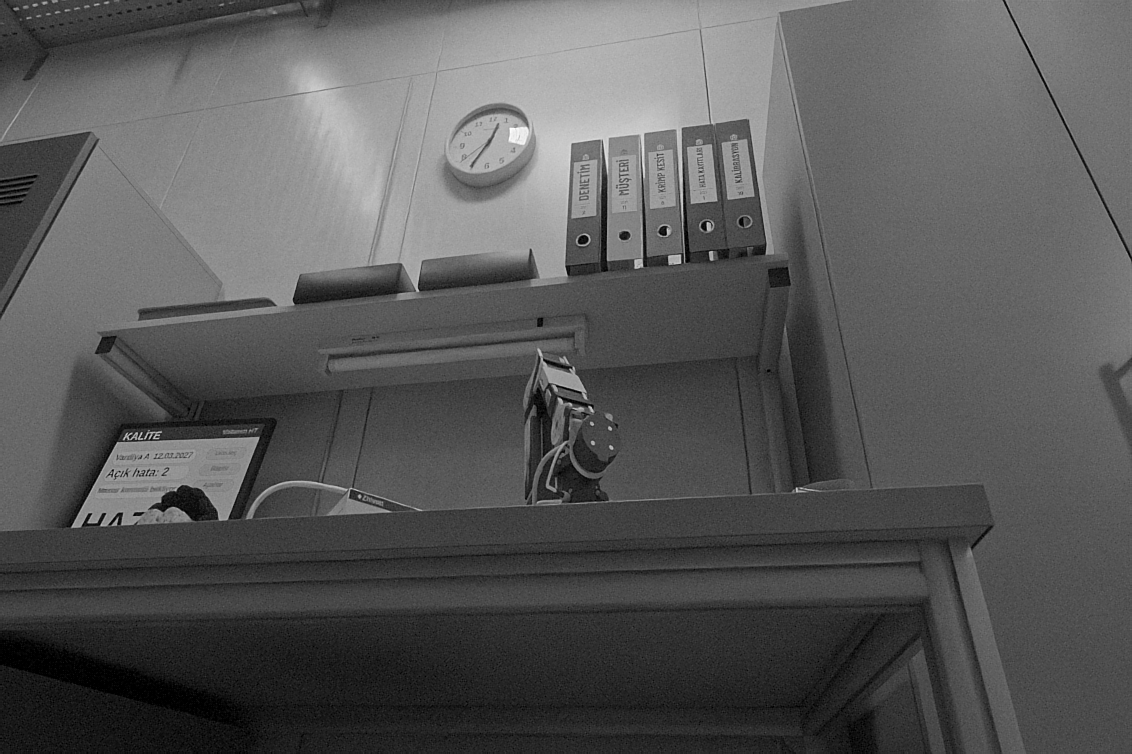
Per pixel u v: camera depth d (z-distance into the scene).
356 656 0.897
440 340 1.410
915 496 0.499
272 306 1.462
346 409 1.662
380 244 1.929
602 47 2.194
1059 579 0.803
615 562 0.538
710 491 1.389
